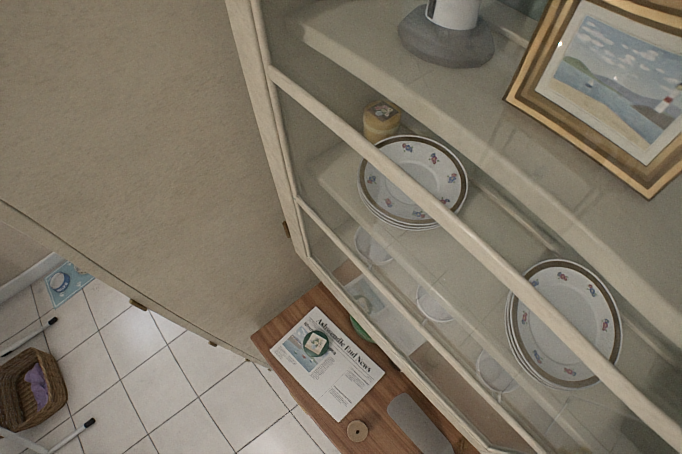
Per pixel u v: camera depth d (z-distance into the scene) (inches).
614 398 11.67
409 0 11.30
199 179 17.45
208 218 20.12
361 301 23.74
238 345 38.95
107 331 67.47
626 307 13.76
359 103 17.51
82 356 64.10
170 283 21.62
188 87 13.28
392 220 15.13
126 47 10.23
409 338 22.40
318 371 33.51
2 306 69.03
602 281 14.50
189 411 60.06
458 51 8.59
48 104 9.50
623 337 13.01
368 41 9.61
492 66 9.16
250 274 28.89
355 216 16.68
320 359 34.14
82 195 12.74
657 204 6.72
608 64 6.08
